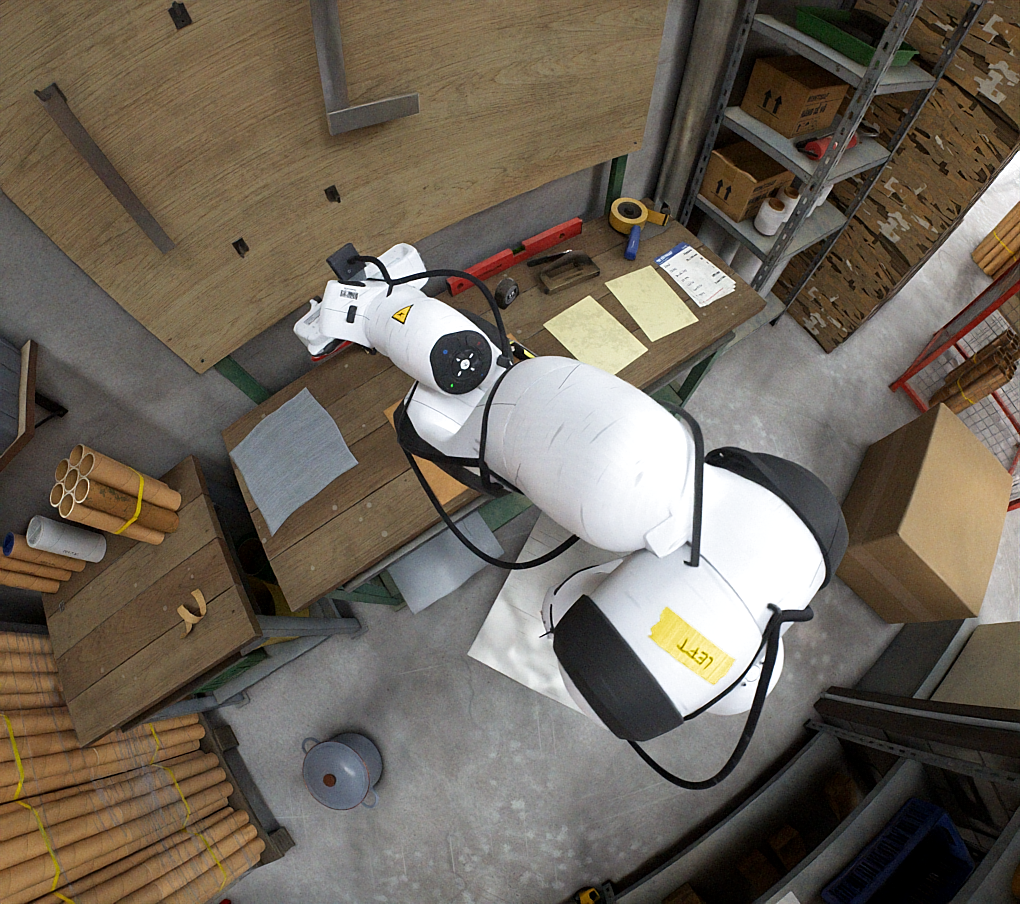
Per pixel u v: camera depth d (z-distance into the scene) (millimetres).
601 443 231
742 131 1023
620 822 1327
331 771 1243
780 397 1884
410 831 1340
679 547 242
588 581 535
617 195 1195
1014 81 559
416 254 540
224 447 1197
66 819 616
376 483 972
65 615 872
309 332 515
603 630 230
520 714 1492
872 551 1303
